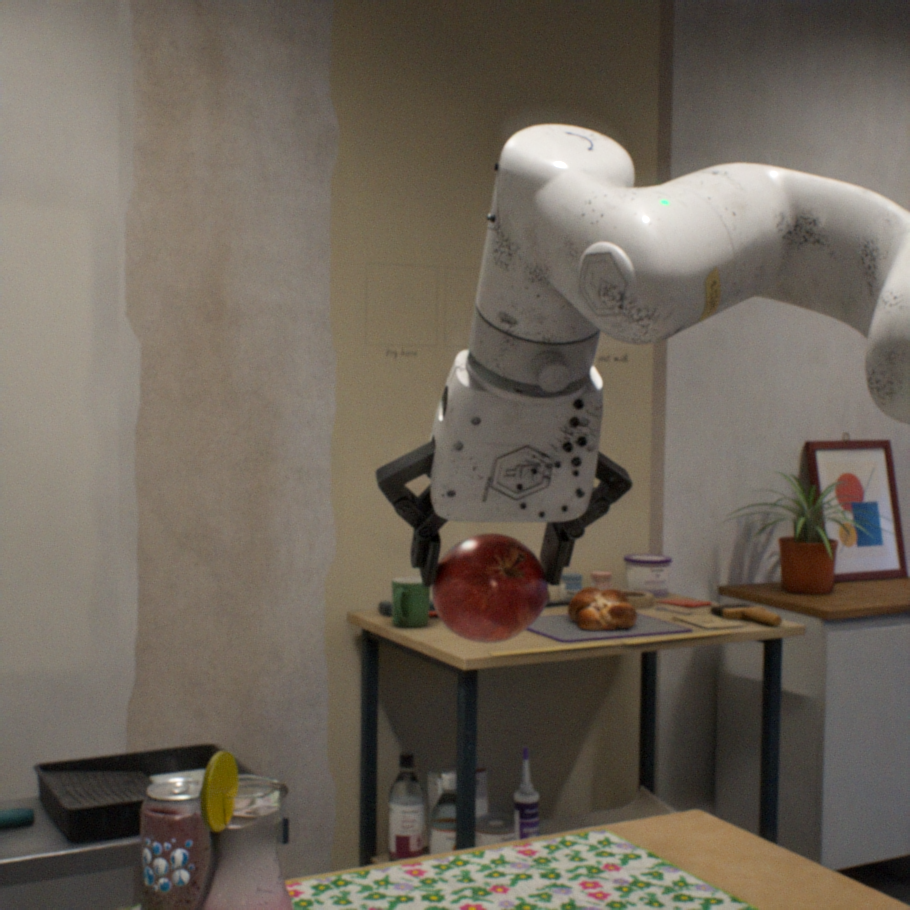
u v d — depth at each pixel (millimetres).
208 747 2659
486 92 3157
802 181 724
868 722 3278
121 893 2855
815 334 3676
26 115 2680
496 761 3269
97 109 2744
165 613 2867
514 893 1291
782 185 729
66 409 2747
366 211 3031
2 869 2196
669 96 3409
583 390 807
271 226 2929
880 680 3289
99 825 2289
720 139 3491
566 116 3262
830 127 3661
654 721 3385
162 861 1173
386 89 3038
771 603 3363
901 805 3345
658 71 3379
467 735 2615
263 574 2964
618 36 3318
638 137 3362
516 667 3280
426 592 2861
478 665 2566
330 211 2991
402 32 3049
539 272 738
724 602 3529
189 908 1178
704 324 3499
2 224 2670
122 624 2825
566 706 3354
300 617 3011
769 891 1308
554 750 3345
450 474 825
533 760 3318
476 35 3136
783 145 3589
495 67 3164
